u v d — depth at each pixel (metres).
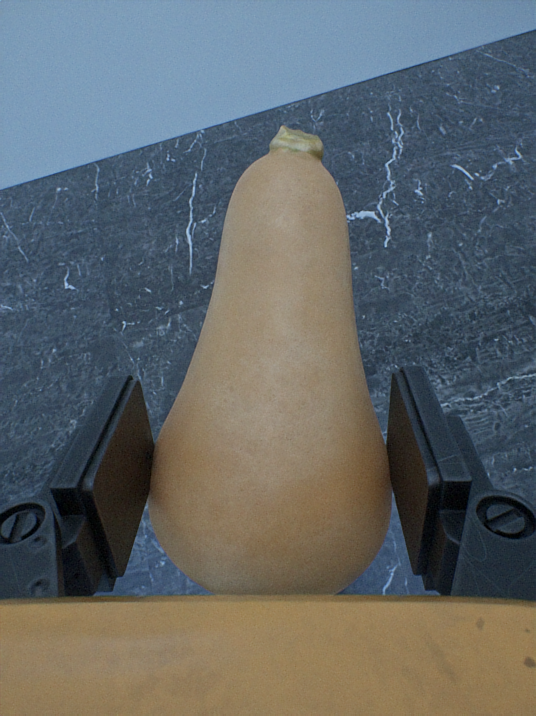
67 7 0.444
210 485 0.116
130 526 0.118
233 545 0.113
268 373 0.117
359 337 0.379
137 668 0.054
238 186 0.127
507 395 0.336
